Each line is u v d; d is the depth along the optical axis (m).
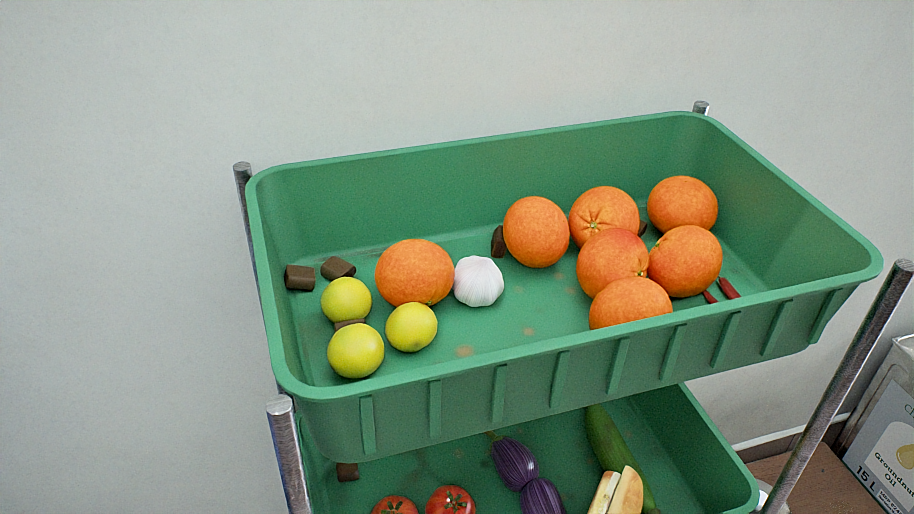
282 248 0.639
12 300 0.641
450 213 0.688
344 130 0.640
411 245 0.581
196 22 0.544
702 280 0.599
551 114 0.700
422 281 0.570
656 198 0.685
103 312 0.679
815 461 1.270
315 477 0.812
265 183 0.605
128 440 0.793
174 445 0.821
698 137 0.717
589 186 0.724
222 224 0.660
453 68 0.636
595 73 0.687
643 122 0.705
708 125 0.705
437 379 0.445
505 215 0.653
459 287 0.606
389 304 0.621
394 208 0.666
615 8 0.650
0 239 0.602
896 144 0.894
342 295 0.575
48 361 0.694
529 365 0.468
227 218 0.658
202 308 0.712
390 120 0.648
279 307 0.501
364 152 0.660
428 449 0.880
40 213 0.599
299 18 0.566
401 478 0.846
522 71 0.660
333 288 0.580
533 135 0.673
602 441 0.856
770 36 0.726
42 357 0.689
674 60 0.707
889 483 1.194
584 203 0.655
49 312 0.660
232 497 0.913
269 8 0.554
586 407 0.914
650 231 0.717
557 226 0.627
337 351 0.530
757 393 1.176
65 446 0.769
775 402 1.215
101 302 0.671
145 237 0.643
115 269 0.654
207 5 0.539
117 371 0.728
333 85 0.610
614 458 0.837
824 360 1.178
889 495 1.198
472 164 0.668
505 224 0.642
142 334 0.709
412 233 0.687
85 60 0.536
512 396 0.491
